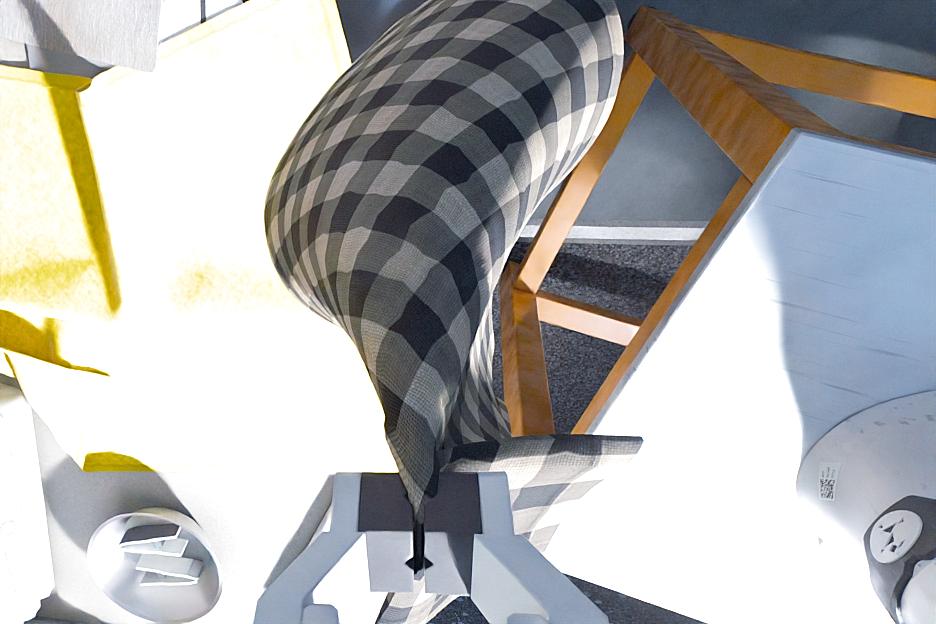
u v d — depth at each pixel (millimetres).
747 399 656
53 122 532
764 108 624
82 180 548
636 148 1233
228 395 608
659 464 702
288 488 645
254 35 475
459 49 228
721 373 650
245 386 600
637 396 676
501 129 205
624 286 1337
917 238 575
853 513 618
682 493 711
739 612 759
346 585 147
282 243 268
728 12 1130
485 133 203
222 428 626
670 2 1138
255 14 469
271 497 654
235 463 641
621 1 1149
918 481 583
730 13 1130
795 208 581
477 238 186
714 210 1251
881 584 578
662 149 1226
